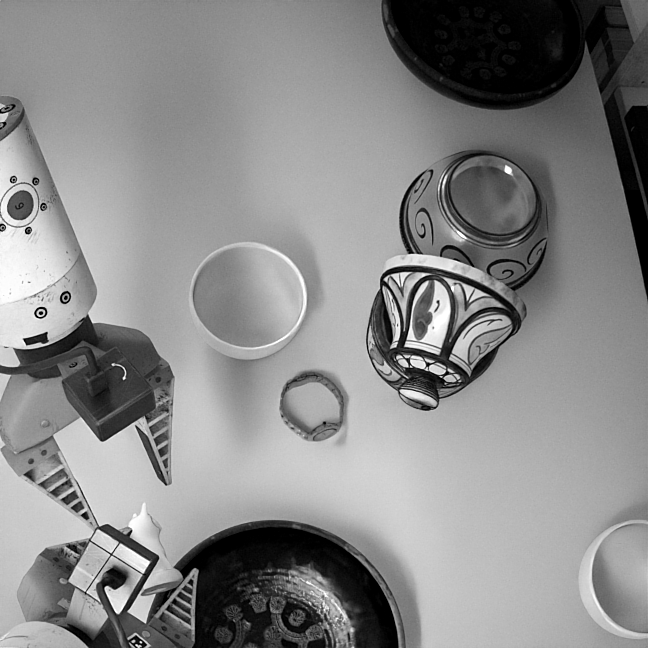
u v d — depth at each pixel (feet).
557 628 3.273
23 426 2.263
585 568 3.099
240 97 3.655
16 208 1.893
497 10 3.668
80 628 2.203
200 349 3.460
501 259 3.318
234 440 3.398
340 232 3.545
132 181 3.585
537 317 3.484
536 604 3.289
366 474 3.375
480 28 3.662
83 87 3.666
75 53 3.697
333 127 3.630
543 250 3.516
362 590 3.165
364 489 3.366
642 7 4.004
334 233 3.544
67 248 2.028
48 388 2.240
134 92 3.660
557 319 3.483
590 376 3.442
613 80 4.286
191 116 3.638
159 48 3.699
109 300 3.496
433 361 2.885
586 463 3.382
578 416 3.414
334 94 3.658
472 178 3.325
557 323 3.480
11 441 2.283
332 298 3.496
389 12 3.455
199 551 3.076
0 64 3.690
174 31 3.715
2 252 1.939
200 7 3.738
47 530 3.342
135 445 3.396
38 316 2.052
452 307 2.829
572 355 3.457
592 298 3.500
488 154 3.318
